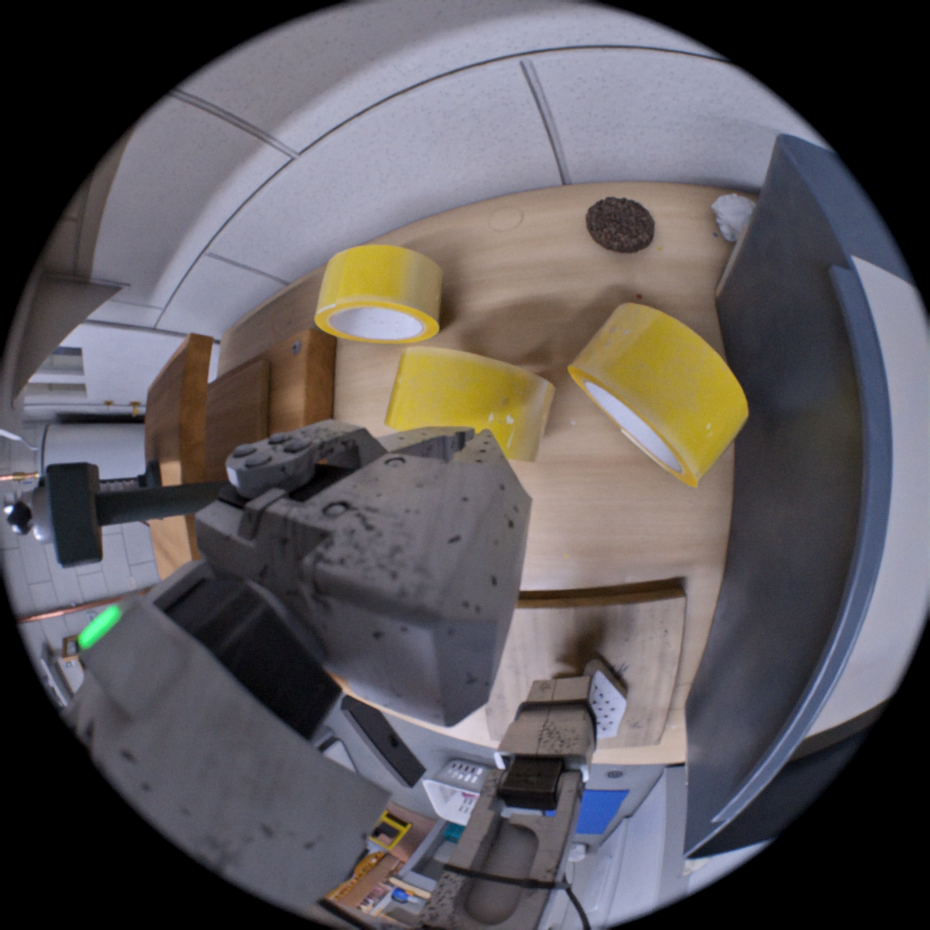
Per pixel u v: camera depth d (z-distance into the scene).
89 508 0.091
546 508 0.243
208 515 0.050
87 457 0.588
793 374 0.087
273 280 0.349
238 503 0.054
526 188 0.227
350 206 0.238
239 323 0.436
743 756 0.063
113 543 0.892
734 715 0.094
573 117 0.125
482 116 0.135
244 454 0.058
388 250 0.184
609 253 0.208
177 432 0.199
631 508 0.217
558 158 0.179
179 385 0.199
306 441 0.064
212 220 0.182
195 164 0.097
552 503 0.241
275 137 0.114
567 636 0.221
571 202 0.214
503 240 0.243
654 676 0.191
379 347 0.300
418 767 1.405
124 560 0.948
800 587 0.076
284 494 0.053
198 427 0.215
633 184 0.187
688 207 0.169
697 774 0.096
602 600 0.218
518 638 0.237
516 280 0.242
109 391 0.541
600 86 0.085
